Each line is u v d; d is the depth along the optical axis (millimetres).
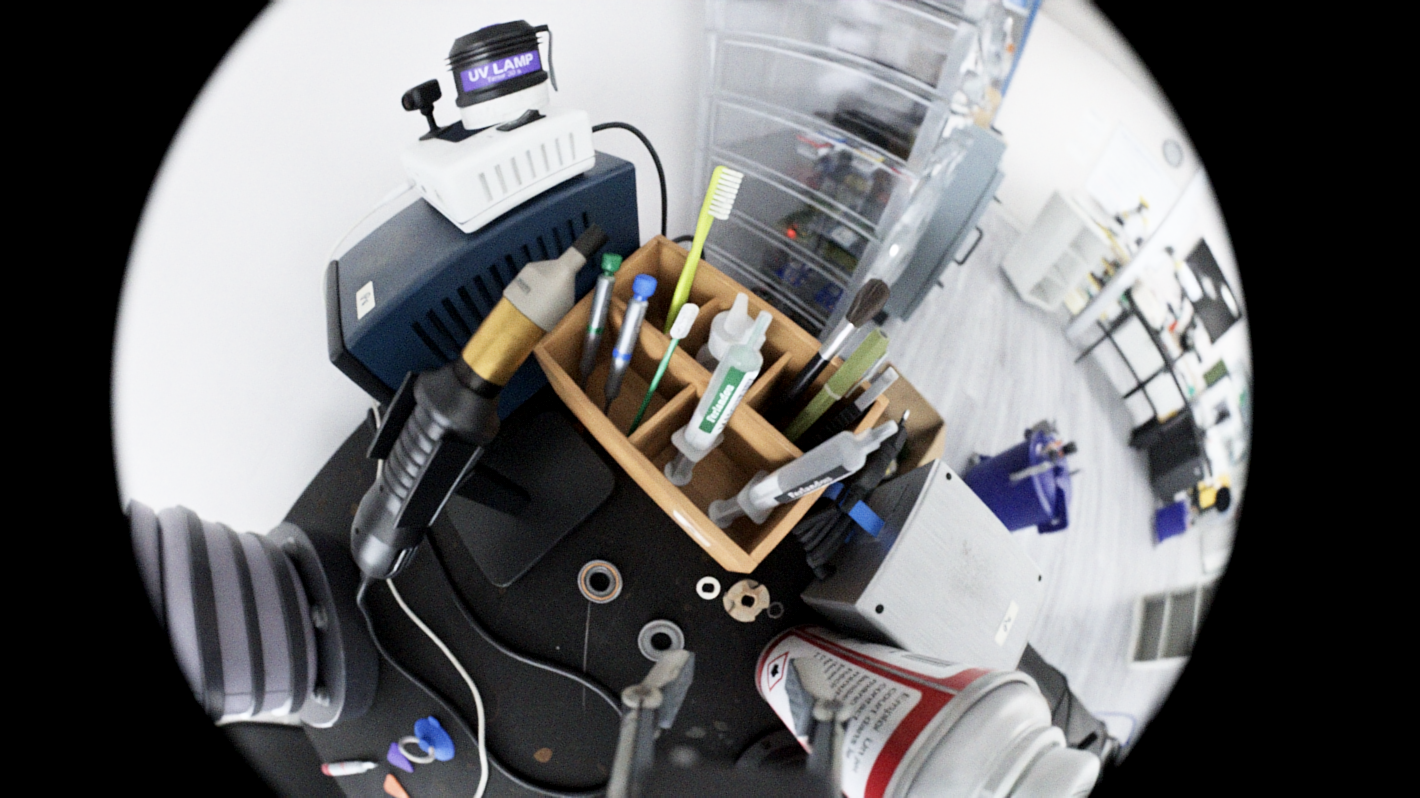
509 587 205
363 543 107
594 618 200
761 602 198
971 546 141
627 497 243
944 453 1043
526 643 185
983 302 1508
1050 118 1135
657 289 278
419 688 149
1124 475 933
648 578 216
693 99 446
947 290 1509
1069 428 1108
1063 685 113
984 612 120
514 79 113
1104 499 878
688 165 572
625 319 205
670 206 628
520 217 155
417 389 108
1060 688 112
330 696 90
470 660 171
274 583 94
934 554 141
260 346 178
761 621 202
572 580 212
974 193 646
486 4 142
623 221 215
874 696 77
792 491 163
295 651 79
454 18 135
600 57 289
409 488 114
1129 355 1439
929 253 913
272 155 90
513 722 151
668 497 177
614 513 237
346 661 116
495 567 200
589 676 178
